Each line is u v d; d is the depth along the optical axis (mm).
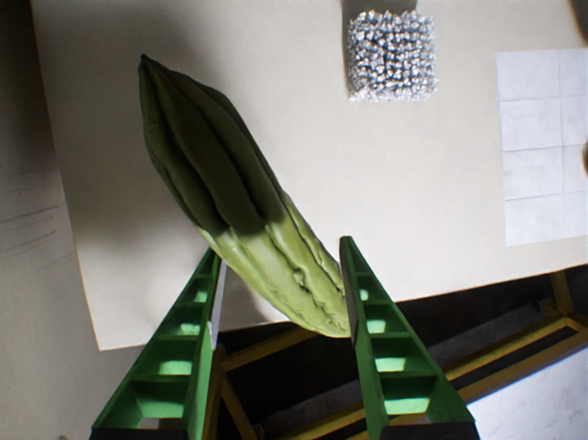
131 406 127
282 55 492
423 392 131
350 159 515
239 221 142
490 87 519
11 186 470
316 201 518
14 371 419
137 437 108
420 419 710
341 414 1304
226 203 136
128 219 501
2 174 454
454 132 522
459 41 508
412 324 1493
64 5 462
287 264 164
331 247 528
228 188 133
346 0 489
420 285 545
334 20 491
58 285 547
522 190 540
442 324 1504
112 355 689
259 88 494
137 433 109
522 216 545
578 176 545
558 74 524
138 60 478
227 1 478
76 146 484
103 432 109
